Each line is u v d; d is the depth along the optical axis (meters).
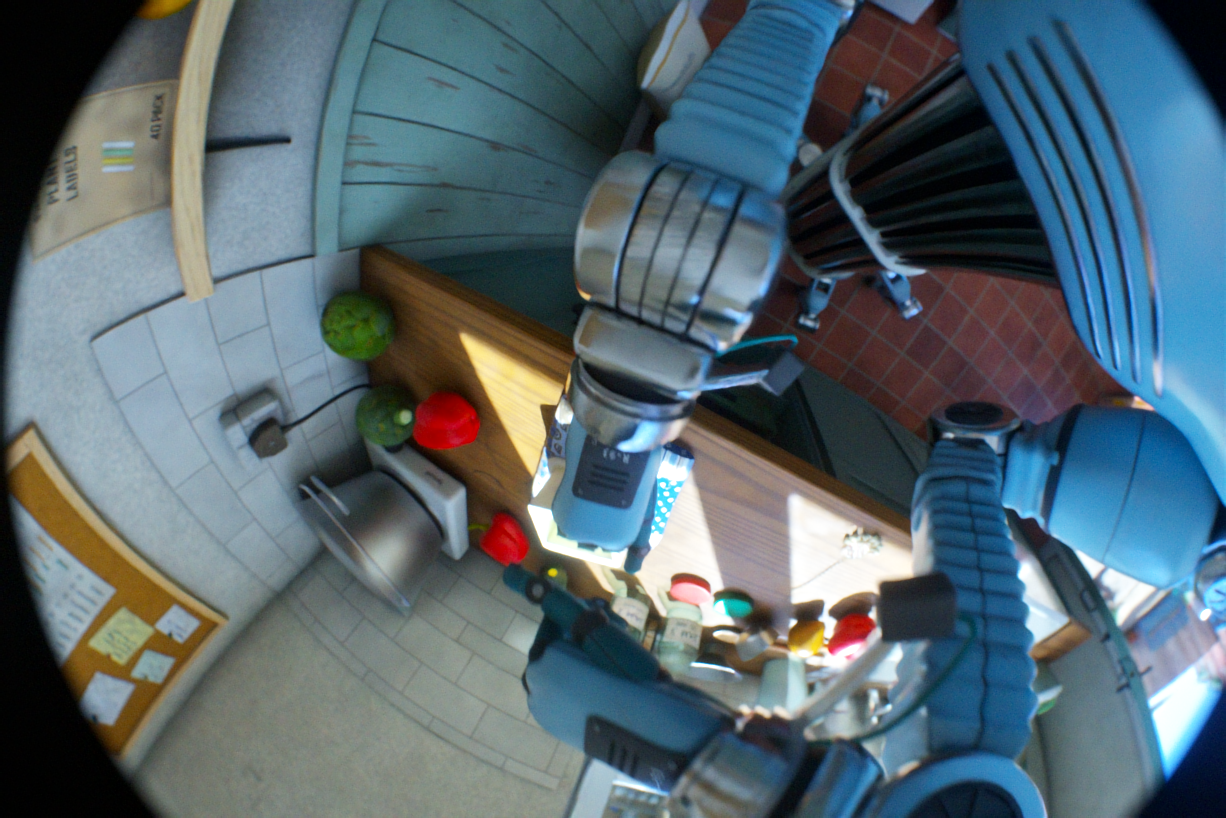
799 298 0.877
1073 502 0.097
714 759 0.061
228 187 0.107
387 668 0.348
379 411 0.349
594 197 0.086
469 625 0.489
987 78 0.051
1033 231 0.112
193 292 0.072
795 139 0.101
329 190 0.219
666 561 0.429
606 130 0.689
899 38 0.425
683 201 0.084
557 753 0.356
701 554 0.399
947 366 0.907
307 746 0.154
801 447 0.521
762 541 0.357
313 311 0.289
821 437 0.508
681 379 0.120
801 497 0.310
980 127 0.107
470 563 0.591
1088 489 0.085
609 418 0.126
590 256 0.095
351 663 0.316
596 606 0.147
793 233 0.612
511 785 0.281
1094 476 0.082
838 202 0.376
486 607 0.533
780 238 0.083
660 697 0.086
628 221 0.087
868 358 1.004
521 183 0.555
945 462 0.181
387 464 0.441
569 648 0.105
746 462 0.308
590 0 0.316
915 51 0.429
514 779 0.293
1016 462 0.154
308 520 0.365
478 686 0.404
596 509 0.161
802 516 0.322
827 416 0.608
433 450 0.474
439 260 0.467
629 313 0.115
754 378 0.169
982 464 0.156
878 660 0.064
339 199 0.239
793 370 0.166
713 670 0.535
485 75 0.306
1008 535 0.104
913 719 0.056
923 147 0.183
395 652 0.378
